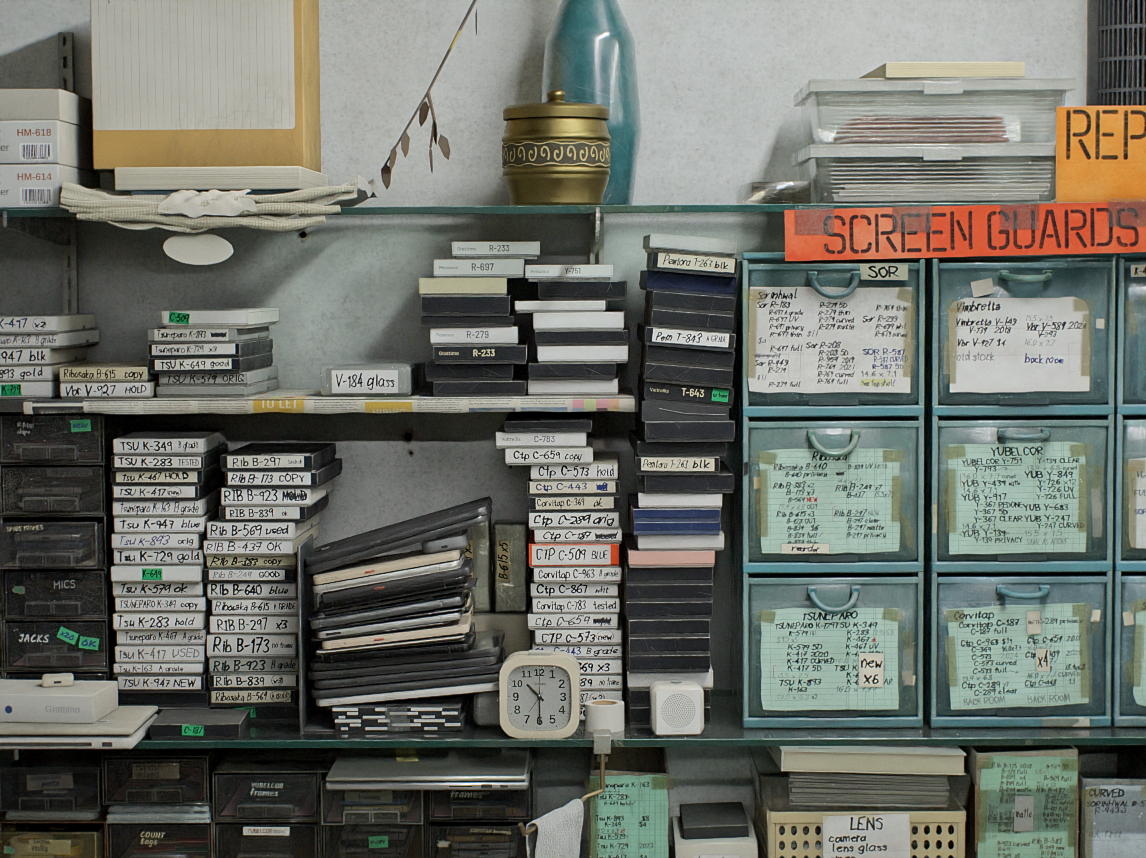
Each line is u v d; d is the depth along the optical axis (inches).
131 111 96.62
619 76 100.08
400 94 105.09
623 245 105.45
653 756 104.38
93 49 96.44
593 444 105.60
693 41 104.79
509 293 105.65
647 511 96.91
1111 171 93.41
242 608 98.67
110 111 96.61
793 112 104.96
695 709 95.24
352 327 105.83
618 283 97.64
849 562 96.44
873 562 96.43
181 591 98.83
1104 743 94.83
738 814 99.87
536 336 97.70
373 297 105.72
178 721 95.92
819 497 96.18
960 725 96.79
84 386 97.82
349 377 98.00
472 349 97.64
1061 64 104.69
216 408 97.36
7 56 105.16
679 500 96.90
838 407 95.96
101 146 96.71
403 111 105.14
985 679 96.63
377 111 105.15
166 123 96.65
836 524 96.22
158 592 98.84
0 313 105.95
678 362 96.38
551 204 95.46
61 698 94.45
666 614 97.51
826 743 94.95
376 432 106.14
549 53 100.72
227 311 97.80
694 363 96.34
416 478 106.26
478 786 94.35
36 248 105.73
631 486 106.18
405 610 96.28
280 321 105.84
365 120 105.19
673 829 100.09
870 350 95.77
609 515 98.25
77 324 101.51
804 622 96.53
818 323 95.71
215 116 96.64
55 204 94.17
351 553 96.88
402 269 105.62
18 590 99.07
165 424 106.22
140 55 96.46
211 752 99.36
